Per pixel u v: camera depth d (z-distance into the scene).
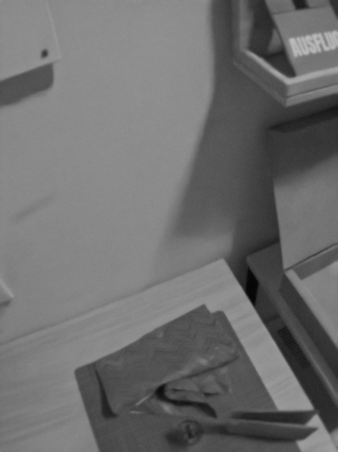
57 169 0.428
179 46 0.379
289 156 0.520
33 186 0.430
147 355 0.556
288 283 0.596
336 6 0.379
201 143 0.485
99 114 0.401
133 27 0.346
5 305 0.552
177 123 0.449
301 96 0.344
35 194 0.438
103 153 0.438
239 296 0.627
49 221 0.475
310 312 0.553
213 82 0.427
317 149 0.532
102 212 0.501
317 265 0.637
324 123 0.519
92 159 0.438
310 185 0.552
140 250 0.585
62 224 0.488
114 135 0.427
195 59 0.397
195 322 0.596
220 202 0.581
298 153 0.523
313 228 0.586
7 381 0.563
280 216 0.554
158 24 0.353
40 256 0.511
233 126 0.486
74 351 0.591
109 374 0.544
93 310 0.638
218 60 0.408
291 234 0.574
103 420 0.513
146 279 0.644
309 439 0.463
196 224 0.595
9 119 0.361
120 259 0.582
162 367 0.517
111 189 0.480
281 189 0.536
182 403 0.520
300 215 0.567
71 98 0.374
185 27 0.366
